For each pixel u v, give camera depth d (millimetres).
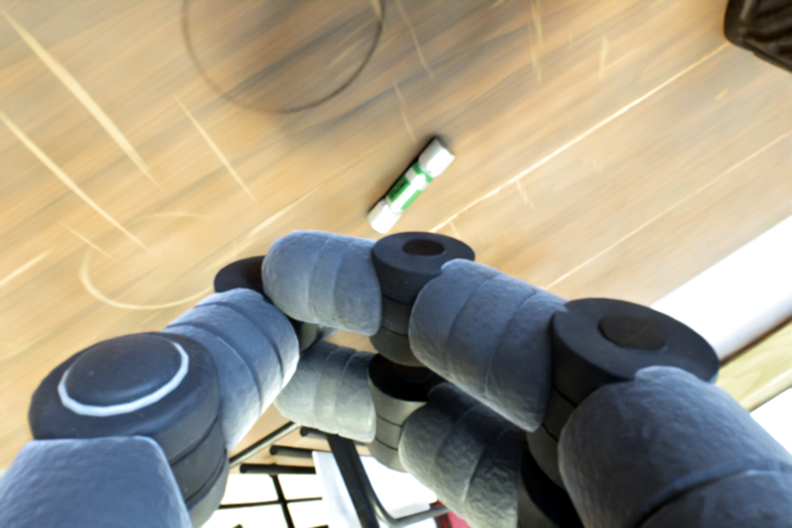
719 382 746
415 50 178
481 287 81
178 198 178
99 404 65
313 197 213
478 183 267
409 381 103
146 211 176
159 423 65
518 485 80
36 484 53
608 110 273
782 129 445
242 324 92
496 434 89
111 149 151
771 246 844
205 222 194
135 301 210
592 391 62
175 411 67
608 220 408
